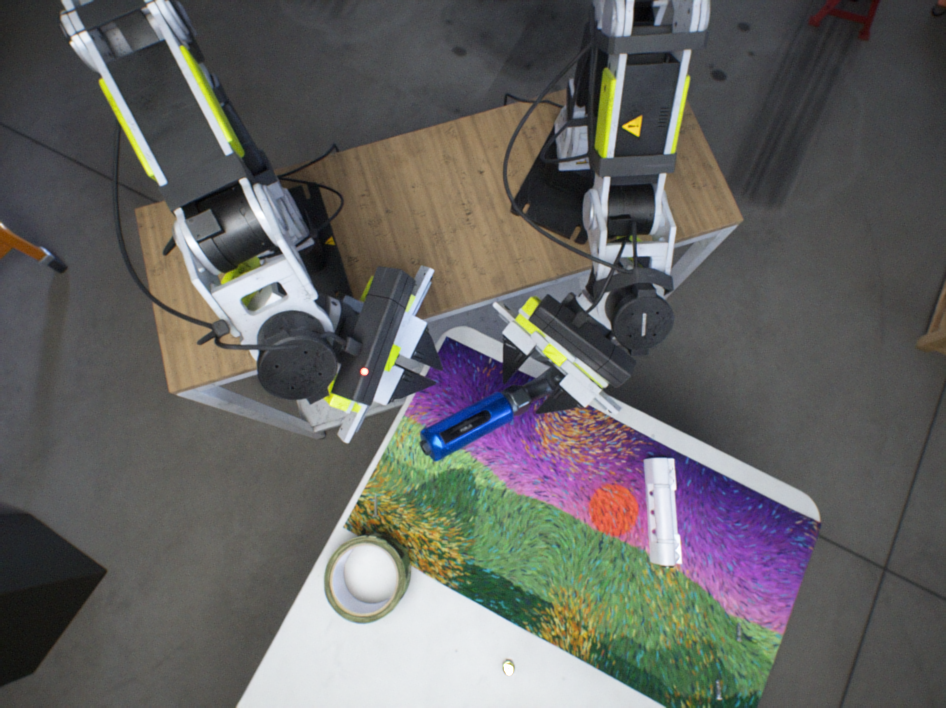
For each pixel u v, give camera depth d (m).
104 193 1.745
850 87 1.822
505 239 0.858
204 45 1.874
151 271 0.849
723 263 1.679
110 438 1.563
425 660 0.753
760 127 1.789
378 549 0.788
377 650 0.757
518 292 0.866
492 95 1.822
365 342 0.494
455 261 0.850
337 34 1.882
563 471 0.811
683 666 0.749
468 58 1.857
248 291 0.451
